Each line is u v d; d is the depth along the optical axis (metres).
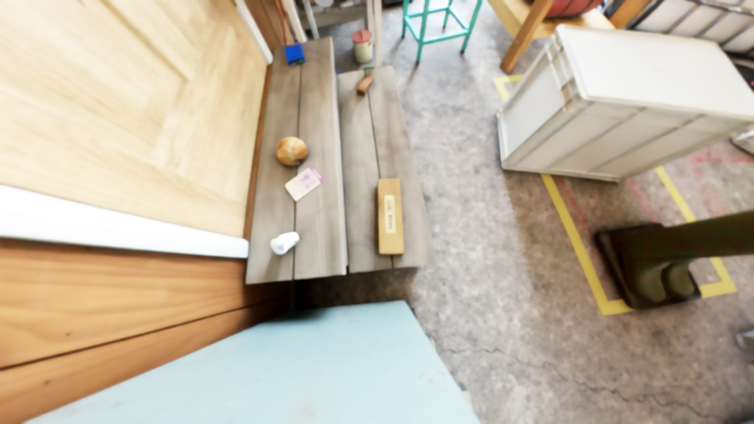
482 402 0.622
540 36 0.920
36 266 0.185
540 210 0.820
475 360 0.665
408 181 0.735
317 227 0.519
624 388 0.586
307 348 0.304
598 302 0.680
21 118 0.183
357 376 0.208
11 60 0.178
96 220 0.232
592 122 0.578
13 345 0.162
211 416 0.160
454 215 0.852
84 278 0.221
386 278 0.792
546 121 0.642
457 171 0.923
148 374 0.248
